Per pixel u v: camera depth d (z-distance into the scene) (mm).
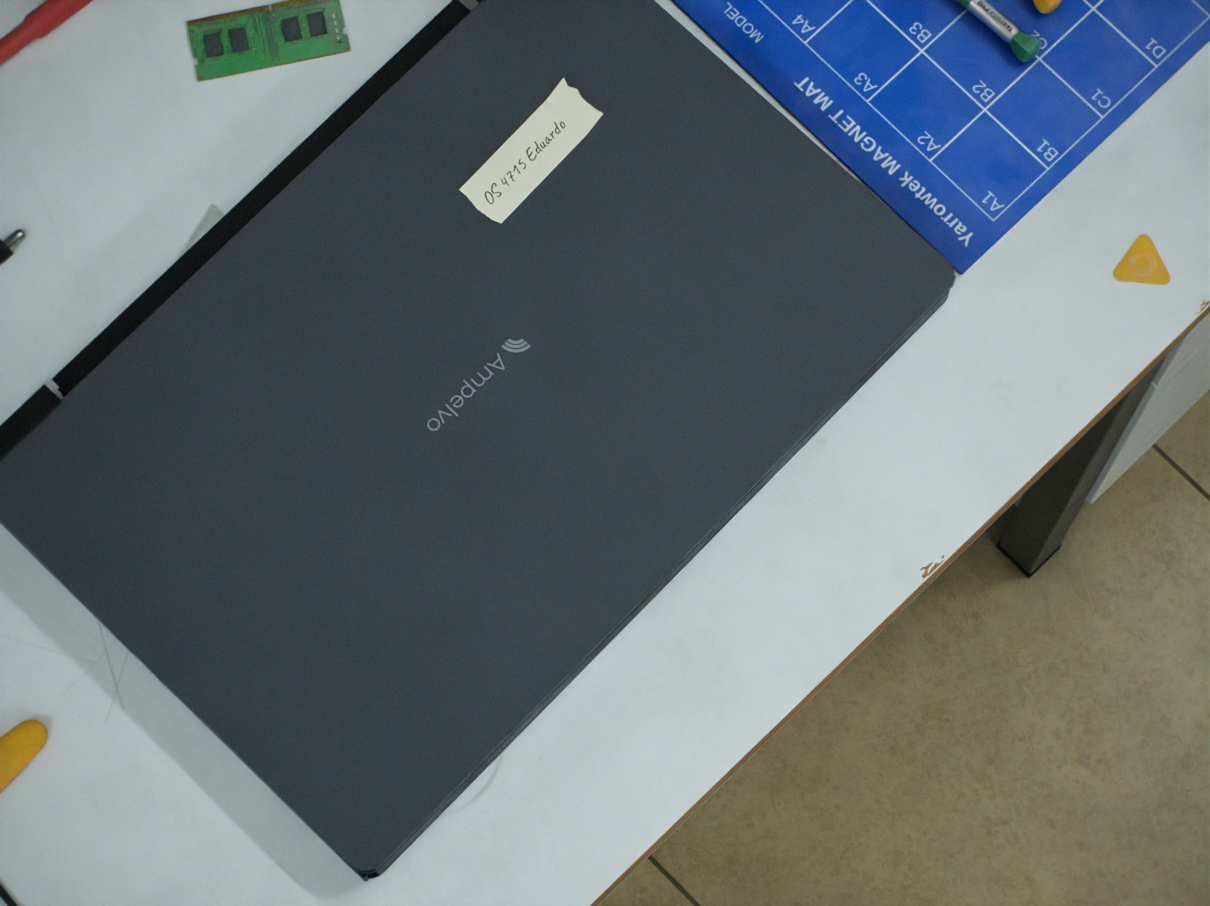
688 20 1396
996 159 1376
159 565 1302
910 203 1371
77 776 1304
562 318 1332
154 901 1290
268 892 1291
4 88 1387
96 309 1359
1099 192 1374
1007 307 1360
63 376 1332
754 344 1328
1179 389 1873
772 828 2082
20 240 1362
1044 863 2075
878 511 1335
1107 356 1354
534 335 1330
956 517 1334
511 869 1293
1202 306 1360
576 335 1330
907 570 1328
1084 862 2075
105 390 1323
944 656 2113
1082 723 2101
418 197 1346
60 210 1372
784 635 1320
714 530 1318
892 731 2099
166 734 1309
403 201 1346
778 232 1342
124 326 1338
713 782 1303
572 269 1338
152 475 1313
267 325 1331
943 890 2070
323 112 1384
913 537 1332
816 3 1396
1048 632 2118
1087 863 2075
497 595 1299
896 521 1334
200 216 1371
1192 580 2127
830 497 1337
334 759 1280
